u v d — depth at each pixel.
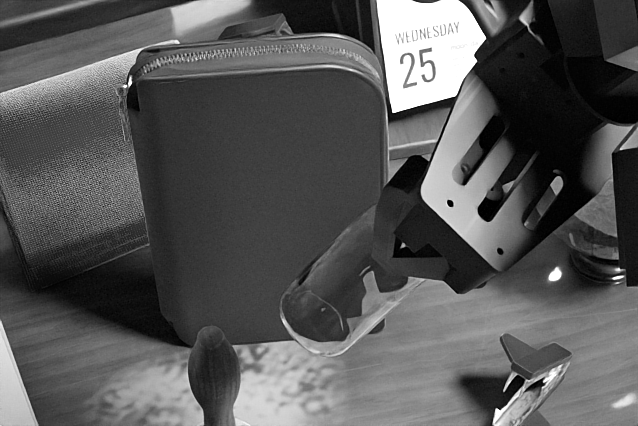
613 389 1.036
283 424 1.026
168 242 0.981
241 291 1.018
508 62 0.656
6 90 1.188
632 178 0.582
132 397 1.040
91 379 1.048
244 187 0.947
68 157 1.139
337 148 0.929
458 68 1.121
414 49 1.111
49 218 1.113
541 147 0.671
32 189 1.126
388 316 1.071
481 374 1.044
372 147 0.931
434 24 1.109
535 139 0.671
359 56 0.897
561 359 1.017
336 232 0.983
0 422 1.030
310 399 1.037
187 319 1.037
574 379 1.041
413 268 0.728
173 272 1.002
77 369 1.053
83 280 1.092
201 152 0.923
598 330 1.061
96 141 1.145
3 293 1.087
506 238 0.645
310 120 0.910
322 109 0.904
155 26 1.220
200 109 0.897
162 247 0.986
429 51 1.114
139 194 1.124
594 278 1.079
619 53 0.609
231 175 0.938
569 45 0.631
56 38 1.216
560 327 1.063
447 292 1.080
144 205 0.965
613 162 0.592
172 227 0.970
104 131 1.148
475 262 0.640
